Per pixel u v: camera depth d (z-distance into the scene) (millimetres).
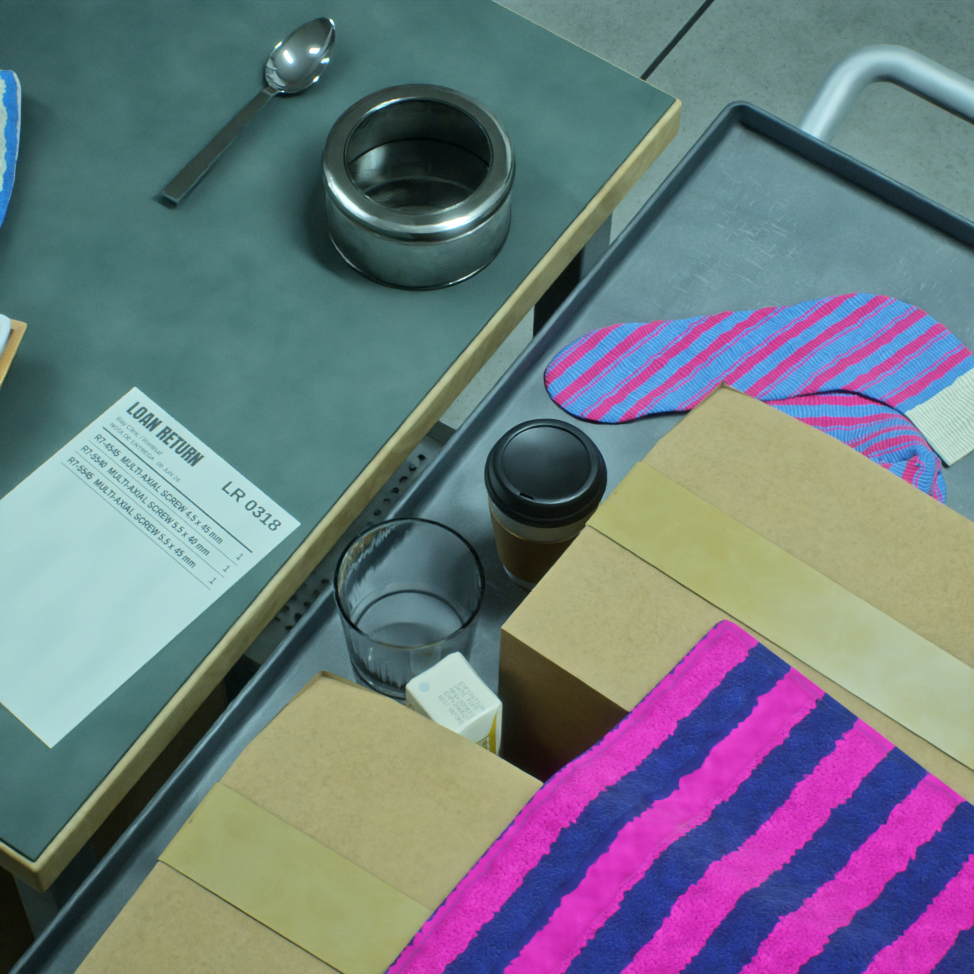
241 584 1635
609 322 1620
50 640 1610
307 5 1878
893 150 2841
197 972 1232
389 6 1879
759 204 1669
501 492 1435
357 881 1255
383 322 1738
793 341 1608
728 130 1695
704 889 1253
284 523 1656
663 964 1234
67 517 1655
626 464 1568
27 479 1669
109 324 1733
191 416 1697
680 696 1329
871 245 1655
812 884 1273
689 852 1267
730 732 1319
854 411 1586
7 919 1966
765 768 1309
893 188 1655
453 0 1883
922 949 1257
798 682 1334
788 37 2919
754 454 1410
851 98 1693
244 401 1704
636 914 1247
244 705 1464
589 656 1344
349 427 1695
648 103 1838
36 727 1580
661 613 1358
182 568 1638
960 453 1572
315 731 1298
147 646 1610
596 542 1378
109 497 1663
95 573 1635
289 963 1235
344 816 1274
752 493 1396
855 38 2921
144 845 1434
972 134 2855
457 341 1731
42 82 1837
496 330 1751
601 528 1381
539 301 2013
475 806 1278
